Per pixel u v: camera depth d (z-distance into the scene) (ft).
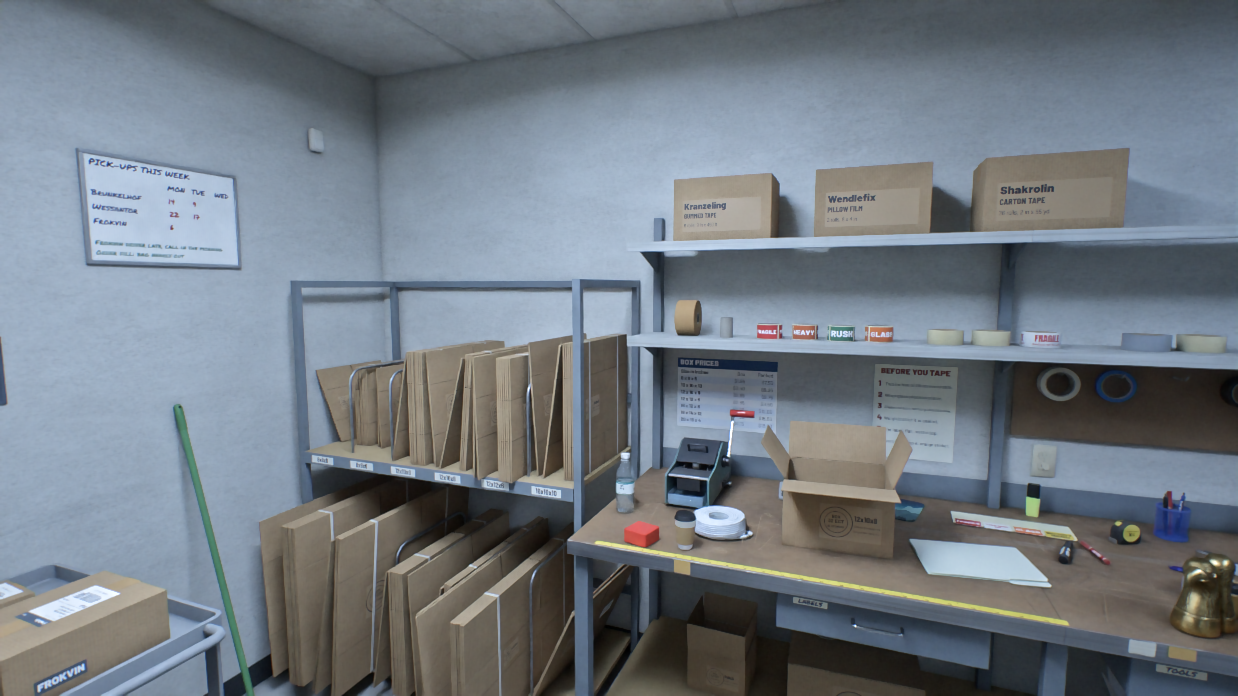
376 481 9.867
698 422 8.466
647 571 8.987
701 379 8.392
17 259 5.855
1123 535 6.055
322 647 7.690
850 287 7.565
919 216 6.340
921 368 7.341
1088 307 6.666
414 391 7.823
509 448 7.161
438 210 9.790
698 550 5.947
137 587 4.783
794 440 6.872
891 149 7.249
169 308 7.165
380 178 10.171
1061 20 6.519
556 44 8.636
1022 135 6.746
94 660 4.322
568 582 8.756
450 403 8.105
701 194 7.181
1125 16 6.314
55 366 6.164
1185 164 6.244
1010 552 5.846
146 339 6.945
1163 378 6.414
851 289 7.563
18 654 3.928
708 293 8.250
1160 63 6.244
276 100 8.365
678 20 7.860
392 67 9.538
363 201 9.893
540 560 7.933
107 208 6.512
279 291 8.519
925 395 7.352
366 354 10.078
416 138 9.820
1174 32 6.180
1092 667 6.970
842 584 5.264
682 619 8.847
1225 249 6.189
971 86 6.884
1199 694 4.425
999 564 5.596
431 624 6.770
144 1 6.797
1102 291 6.606
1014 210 6.018
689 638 7.138
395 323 10.181
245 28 7.910
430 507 8.996
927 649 5.098
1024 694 7.121
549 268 9.130
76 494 6.373
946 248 7.129
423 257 9.989
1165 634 4.507
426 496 8.918
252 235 8.109
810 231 7.681
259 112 8.137
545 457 7.309
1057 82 6.583
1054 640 4.644
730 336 7.470
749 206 6.983
